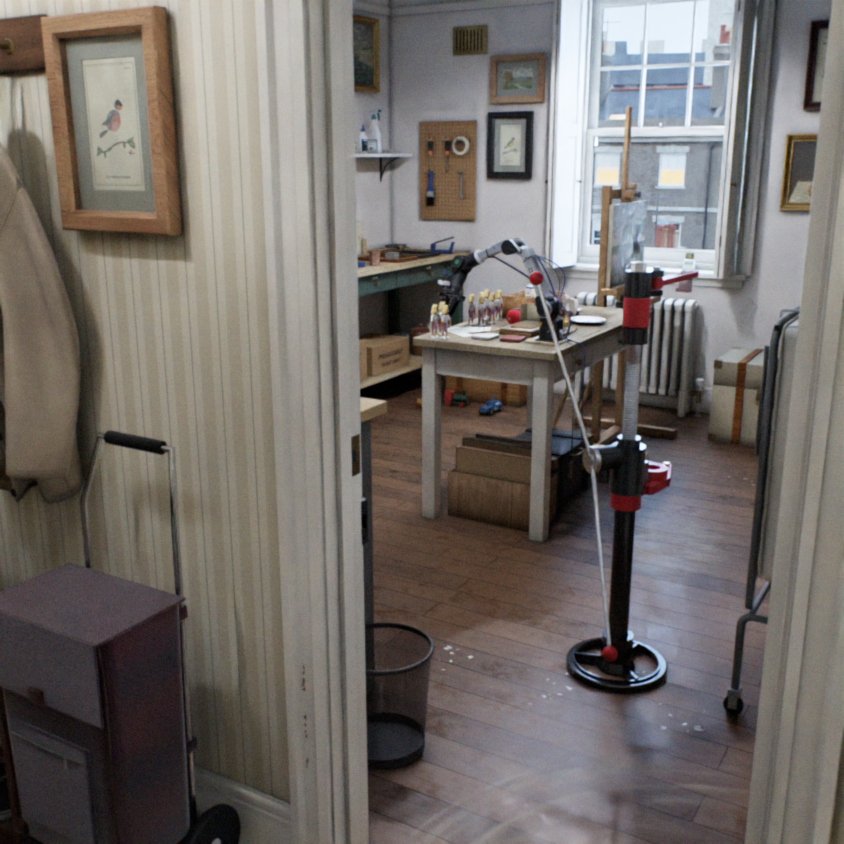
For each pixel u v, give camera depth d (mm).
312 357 1734
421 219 6499
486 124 6101
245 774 2114
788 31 5102
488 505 4034
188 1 1708
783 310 2534
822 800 1416
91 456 1990
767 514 2521
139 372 1992
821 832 1429
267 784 2084
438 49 6151
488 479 4004
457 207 6316
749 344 5580
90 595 1889
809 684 1399
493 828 2223
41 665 1787
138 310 1952
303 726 1960
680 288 2797
